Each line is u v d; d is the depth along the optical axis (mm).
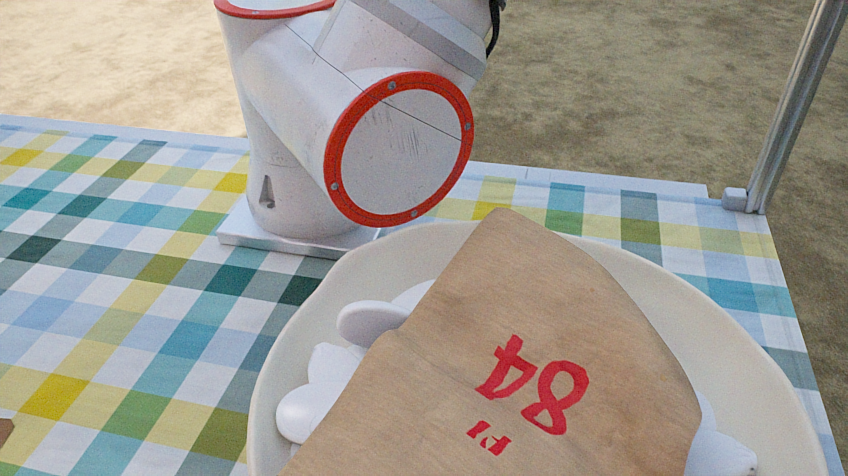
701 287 534
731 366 348
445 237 428
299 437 314
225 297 548
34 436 443
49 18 3551
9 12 3666
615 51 2860
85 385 478
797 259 1705
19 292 564
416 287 398
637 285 398
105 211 659
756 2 3287
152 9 3602
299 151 418
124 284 567
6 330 527
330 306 390
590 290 333
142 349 504
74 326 528
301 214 568
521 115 2415
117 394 470
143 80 2821
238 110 2548
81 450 433
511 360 325
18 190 699
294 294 548
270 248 592
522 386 317
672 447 264
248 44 481
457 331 339
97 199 678
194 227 631
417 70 381
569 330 323
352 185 399
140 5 3669
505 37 3048
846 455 1246
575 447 287
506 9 3359
